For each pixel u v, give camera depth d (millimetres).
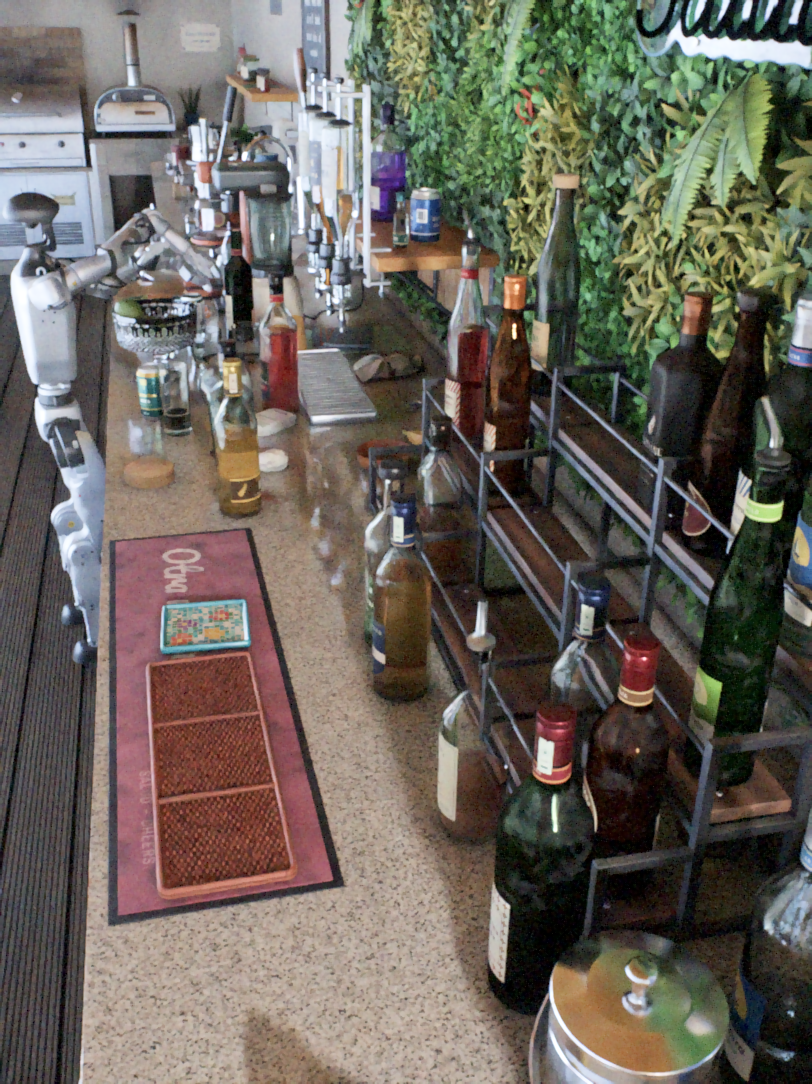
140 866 1161
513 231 2111
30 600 3535
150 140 7454
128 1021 989
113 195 8106
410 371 2715
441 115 2465
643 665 988
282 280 2322
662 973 845
